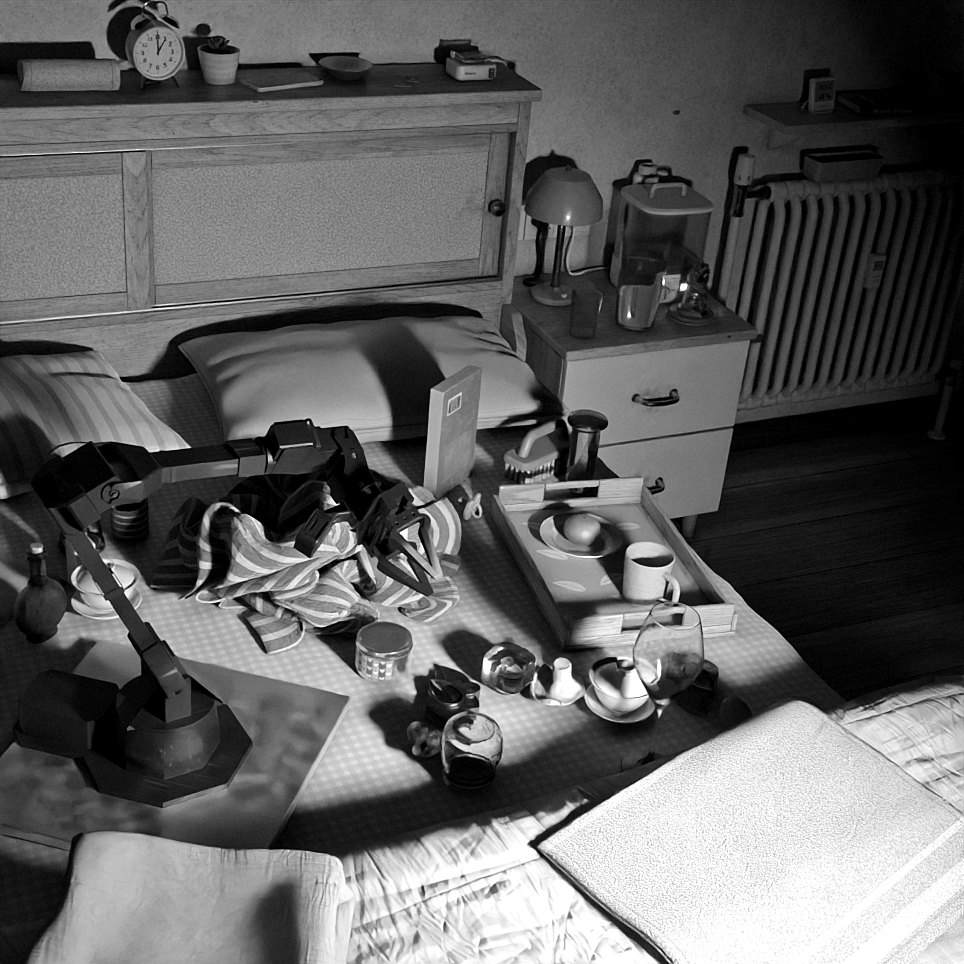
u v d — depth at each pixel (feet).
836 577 11.482
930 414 13.936
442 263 10.391
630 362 10.546
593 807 5.699
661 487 11.082
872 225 12.032
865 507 12.471
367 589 7.546
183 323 9.733
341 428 6.078
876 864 5.625
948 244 12.790
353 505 5.978
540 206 10.509
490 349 9.529
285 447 5.845
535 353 10.747
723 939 5.241
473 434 8.668
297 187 9.695
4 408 8.211
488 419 9.064
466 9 10.215
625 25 10.764
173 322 9.702
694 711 6.998
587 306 10.970
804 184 11.706
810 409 13.338
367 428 8.823
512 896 5.320
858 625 10.933
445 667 7.121
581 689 6.974
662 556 7.761
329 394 8.812
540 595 7.648
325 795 6.340
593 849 5.503
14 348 9.356
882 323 12.583
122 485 5.501
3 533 7.898
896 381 13.109
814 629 10.842
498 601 7.718
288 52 9.856
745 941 5.271
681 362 10.735
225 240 9.668
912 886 5.607
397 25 10.070
